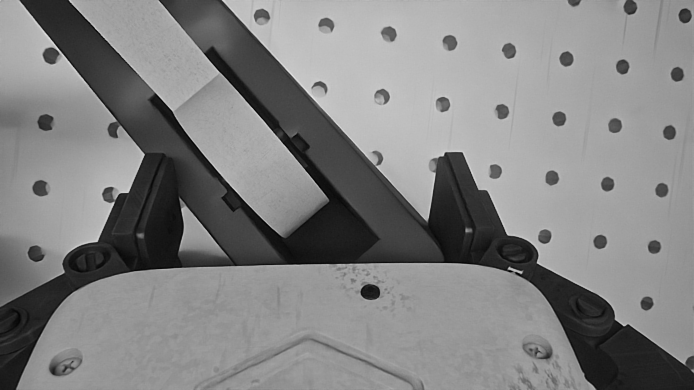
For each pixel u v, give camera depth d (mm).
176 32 166
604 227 241
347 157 177
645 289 245
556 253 239
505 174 234
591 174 239
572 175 238
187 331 100
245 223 176
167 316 102
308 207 175
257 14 224
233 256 175
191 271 111
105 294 106
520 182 235
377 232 172
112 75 178
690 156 244
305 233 204
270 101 181
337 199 207
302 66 221
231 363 94
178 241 178
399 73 226
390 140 227
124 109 181
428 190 231
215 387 91
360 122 226
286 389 92
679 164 244
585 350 132
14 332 122
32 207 212
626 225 242
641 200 243
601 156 239
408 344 99
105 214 216
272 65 183
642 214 243
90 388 91
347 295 108
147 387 91
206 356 95
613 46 237
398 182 229
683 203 245
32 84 210
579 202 239
